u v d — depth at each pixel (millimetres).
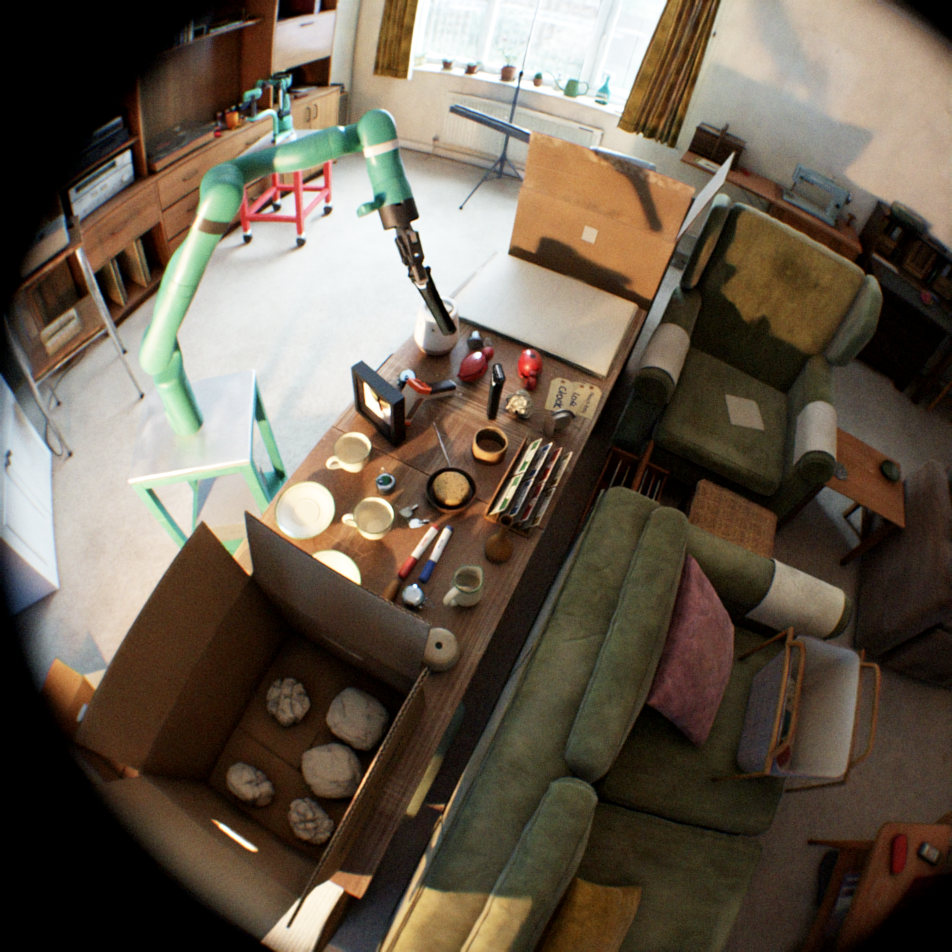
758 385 2071
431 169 3506
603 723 832
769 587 1341
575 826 711
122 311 2016
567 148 1368
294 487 1048
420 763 812
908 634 1646
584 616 994
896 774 1609
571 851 687
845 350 1815
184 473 1055
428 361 1359
